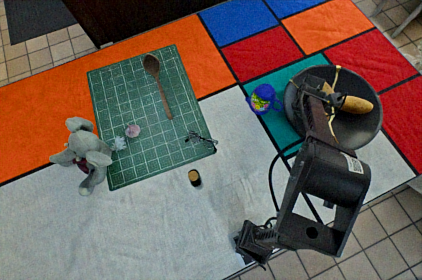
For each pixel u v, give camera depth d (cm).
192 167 86.2
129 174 85.8
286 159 86.1
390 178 82.4
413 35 194.9
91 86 99.7
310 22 108.3
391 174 82.9
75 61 105.0
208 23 110.0
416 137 87.3
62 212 82.1
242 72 99.8
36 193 84.8
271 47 103.9
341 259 139.4
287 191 31.2
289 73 98.9
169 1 111.8
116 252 77.1
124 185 84.5
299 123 78.9
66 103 97.5
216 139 89.7
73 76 102.2
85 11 98.3
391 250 140.1
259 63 101.2
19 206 83.3
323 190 28.0
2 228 80.9
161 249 77.0
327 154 28.4
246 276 138.0
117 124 93.0
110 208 82.1
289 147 35.6
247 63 101.3
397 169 83.4
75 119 73.2
